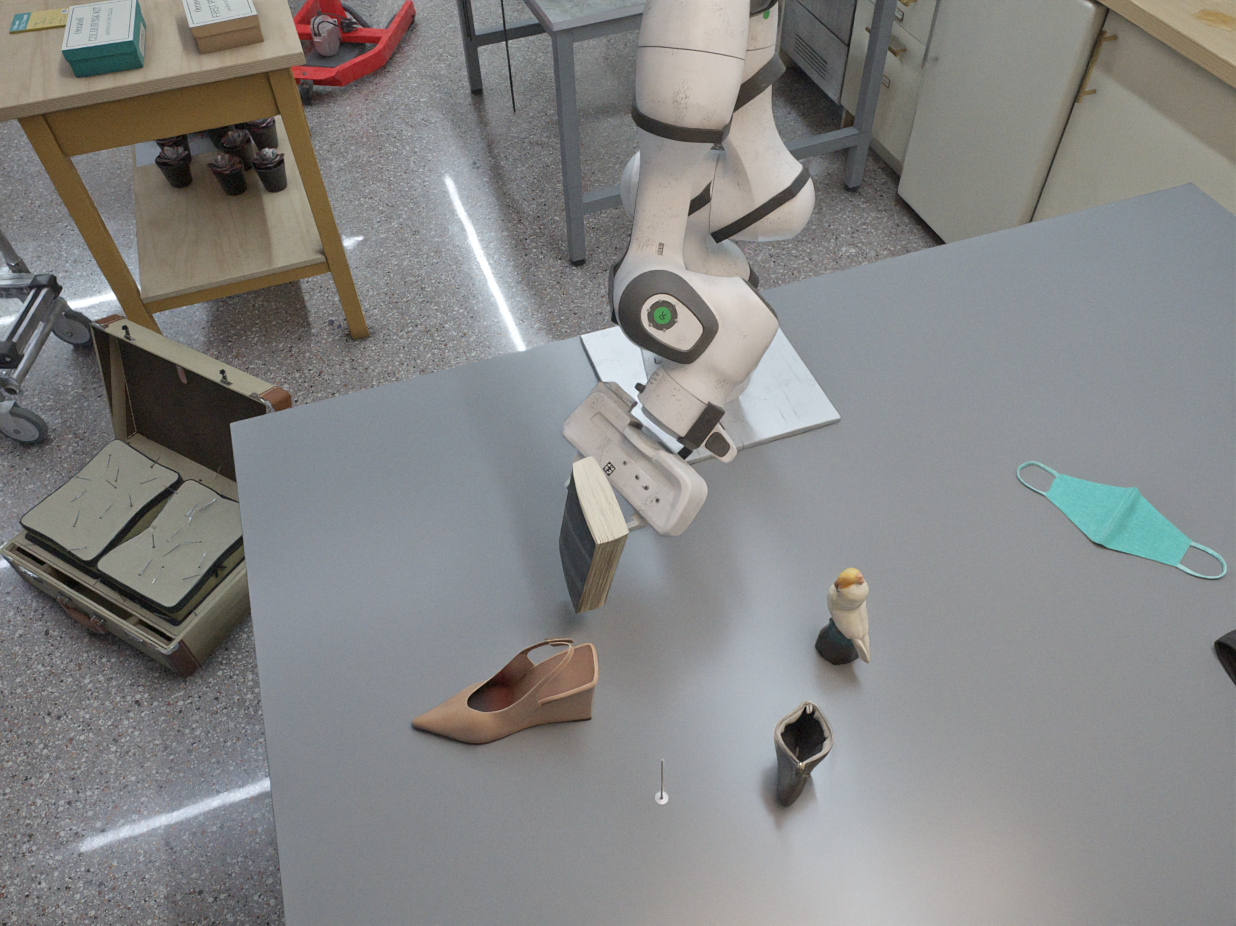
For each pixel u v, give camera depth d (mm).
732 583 1285
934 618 1242
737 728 1152
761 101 1155
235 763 1964
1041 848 1053
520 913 1025
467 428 1481
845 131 3013
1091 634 1220
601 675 1203
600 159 3351
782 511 1360
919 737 1139
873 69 2852
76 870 1836
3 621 2201
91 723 2031
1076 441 1428
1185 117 2047
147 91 2065
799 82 3648
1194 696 1162
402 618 1265
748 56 1111
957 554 1305
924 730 1144
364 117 3576
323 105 3640
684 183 1081
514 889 1041
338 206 3214
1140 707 1155
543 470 1422
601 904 1028
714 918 1016
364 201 3229
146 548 2116
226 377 2023
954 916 1011
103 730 2020
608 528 1060
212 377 2048
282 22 2205
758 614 1253
